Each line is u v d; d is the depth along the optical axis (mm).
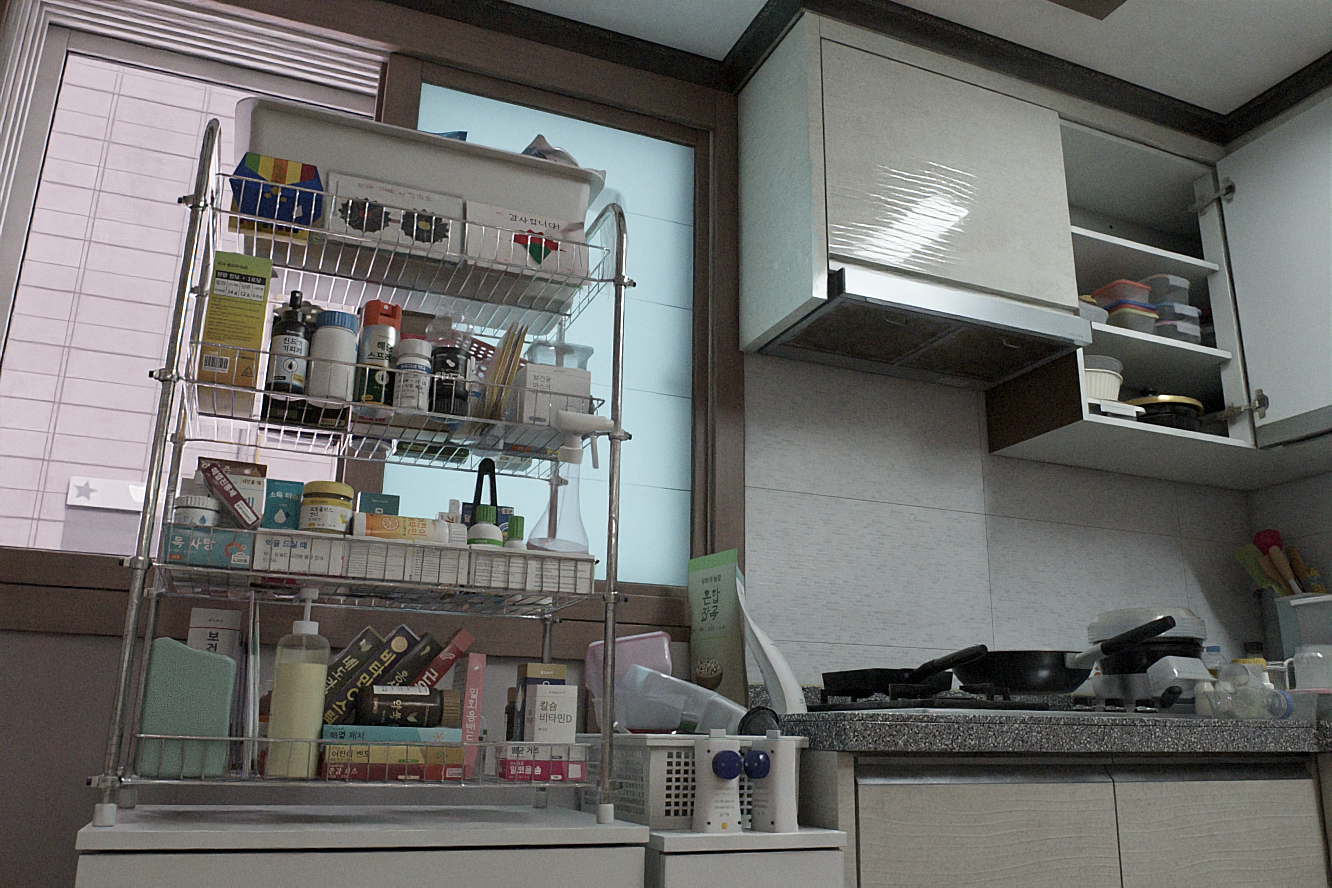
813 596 2060
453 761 1222
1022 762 1468
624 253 1465
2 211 1769
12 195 1831
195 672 1134
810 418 2161
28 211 1835
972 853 1401
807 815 1407
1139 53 2185
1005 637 2218
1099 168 2429
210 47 1980
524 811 1439
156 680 1117
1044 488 2365
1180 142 2378
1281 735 1655
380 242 1344
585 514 1943
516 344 1395
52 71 1911
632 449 2014
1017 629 2236
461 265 1437
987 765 1462
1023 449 2281
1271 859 1609
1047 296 2082
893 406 2253
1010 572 2267
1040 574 2298
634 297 2099
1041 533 2328
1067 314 2090
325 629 1679
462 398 1351
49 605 1533
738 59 2213
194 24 1921
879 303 1870
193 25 1941
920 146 2047
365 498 1394
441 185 1499
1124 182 2487
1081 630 2305
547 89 2130
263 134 1413
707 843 1237
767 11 2072
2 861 1447
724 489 2028
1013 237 2086
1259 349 2247
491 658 1791
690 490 2041
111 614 1563
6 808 1465
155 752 1099
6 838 1456
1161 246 2702
